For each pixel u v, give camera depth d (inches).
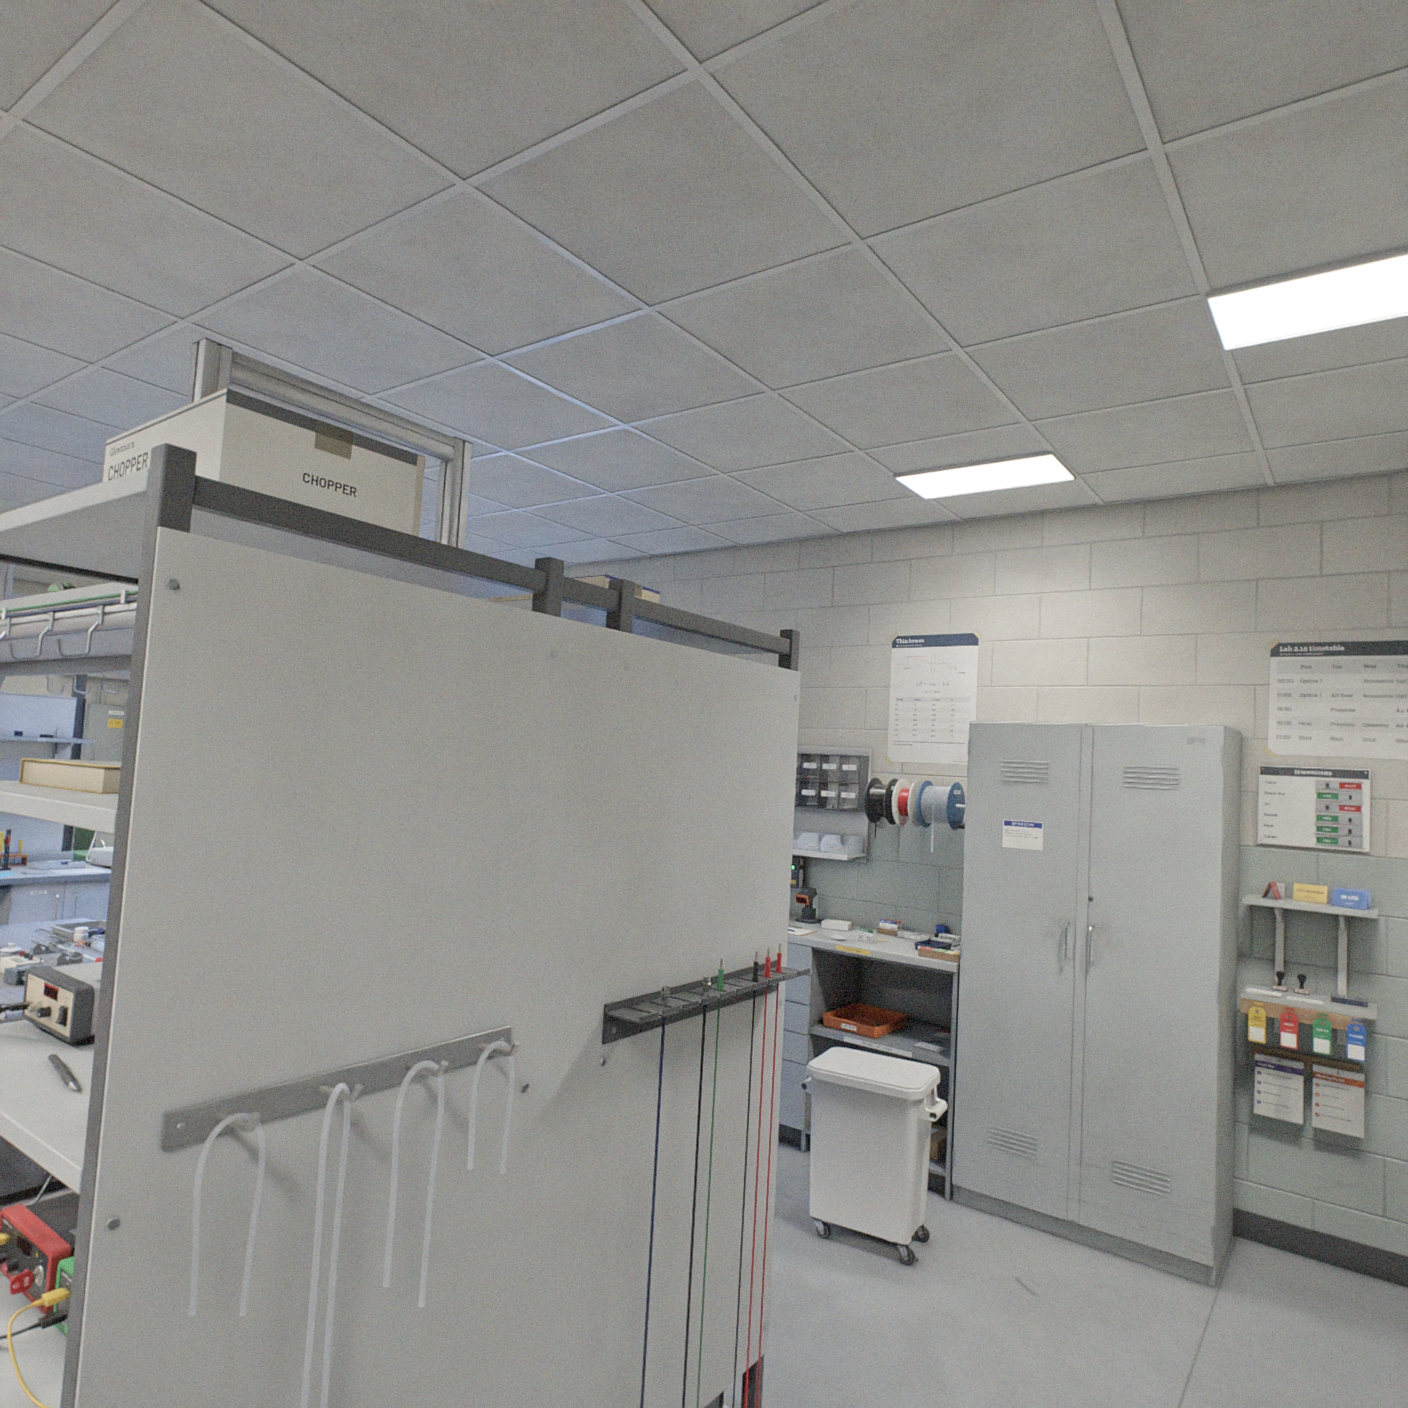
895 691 172.94
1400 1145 124.73
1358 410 111.66
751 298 93.07
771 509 167.89
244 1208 36.05
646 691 55.52
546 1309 49.20
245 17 60.54
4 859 183.41
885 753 173.13
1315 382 104.82
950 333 98.06
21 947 119.52
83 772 43.43
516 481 159.41
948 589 168.63
